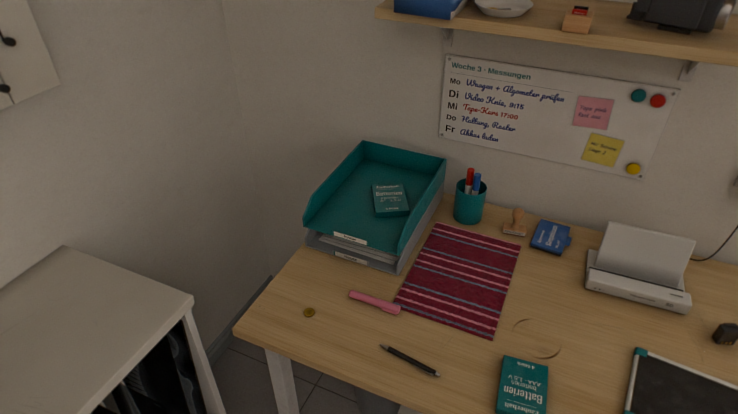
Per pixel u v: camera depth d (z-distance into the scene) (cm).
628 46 82.2
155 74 125.3
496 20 89.8
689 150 110.4
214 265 169.4
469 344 100.0
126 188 125.9
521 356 97.7
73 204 113.0
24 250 104.9
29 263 106.7
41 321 95.0
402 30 122.7
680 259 108.5
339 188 132.1
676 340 100.6
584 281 113.9
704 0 78.1
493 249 122.1
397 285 113.1
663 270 110.6
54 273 105.3
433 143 137.6
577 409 88.7
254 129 163.9
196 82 139.4
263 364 181.6
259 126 162.1
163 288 101.8
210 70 143.4
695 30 81.6
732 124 103.9
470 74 120.7
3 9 81.6
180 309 97.6
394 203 124.0
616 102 110.1
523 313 106.4
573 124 116.8
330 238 125.3
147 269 140.1
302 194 172.0
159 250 142.7
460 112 127.6
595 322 104.4
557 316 105.7
